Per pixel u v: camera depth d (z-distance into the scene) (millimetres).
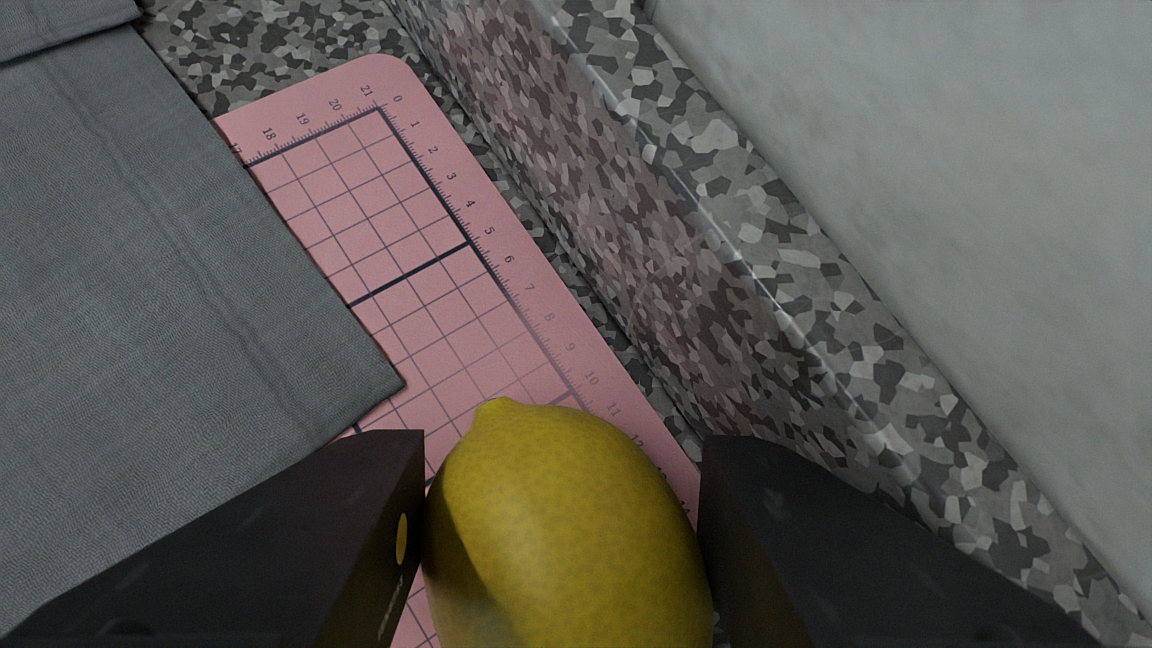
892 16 101
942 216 111
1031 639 83
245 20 213
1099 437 108
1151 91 79
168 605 84
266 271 181
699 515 144
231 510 107
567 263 199
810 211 137
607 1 143
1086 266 96
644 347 184
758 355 136
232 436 167
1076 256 96
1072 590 113
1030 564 114
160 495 160
